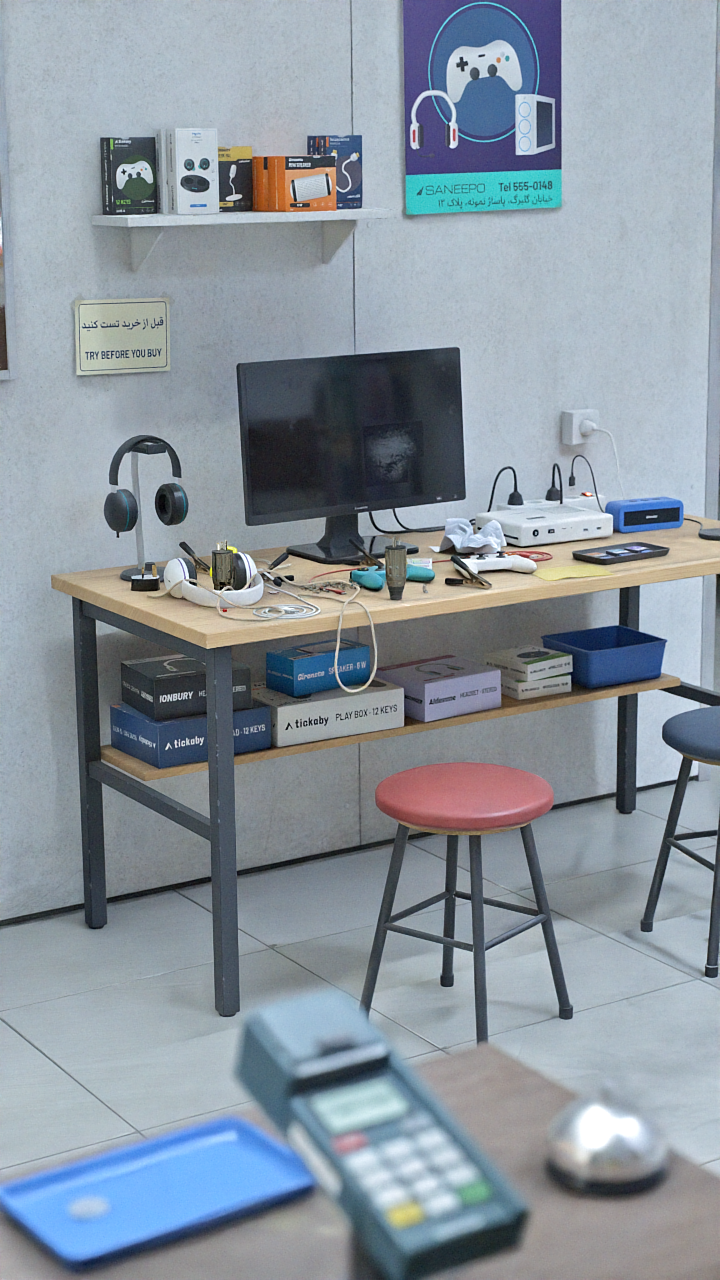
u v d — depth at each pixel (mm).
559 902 4643
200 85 4409
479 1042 3818
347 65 4582
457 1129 1251
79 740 4435
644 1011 4061
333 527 4565
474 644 5040
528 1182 1464
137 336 4425
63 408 4378
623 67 4966
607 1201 1437
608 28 4924
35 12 4194
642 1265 1355
